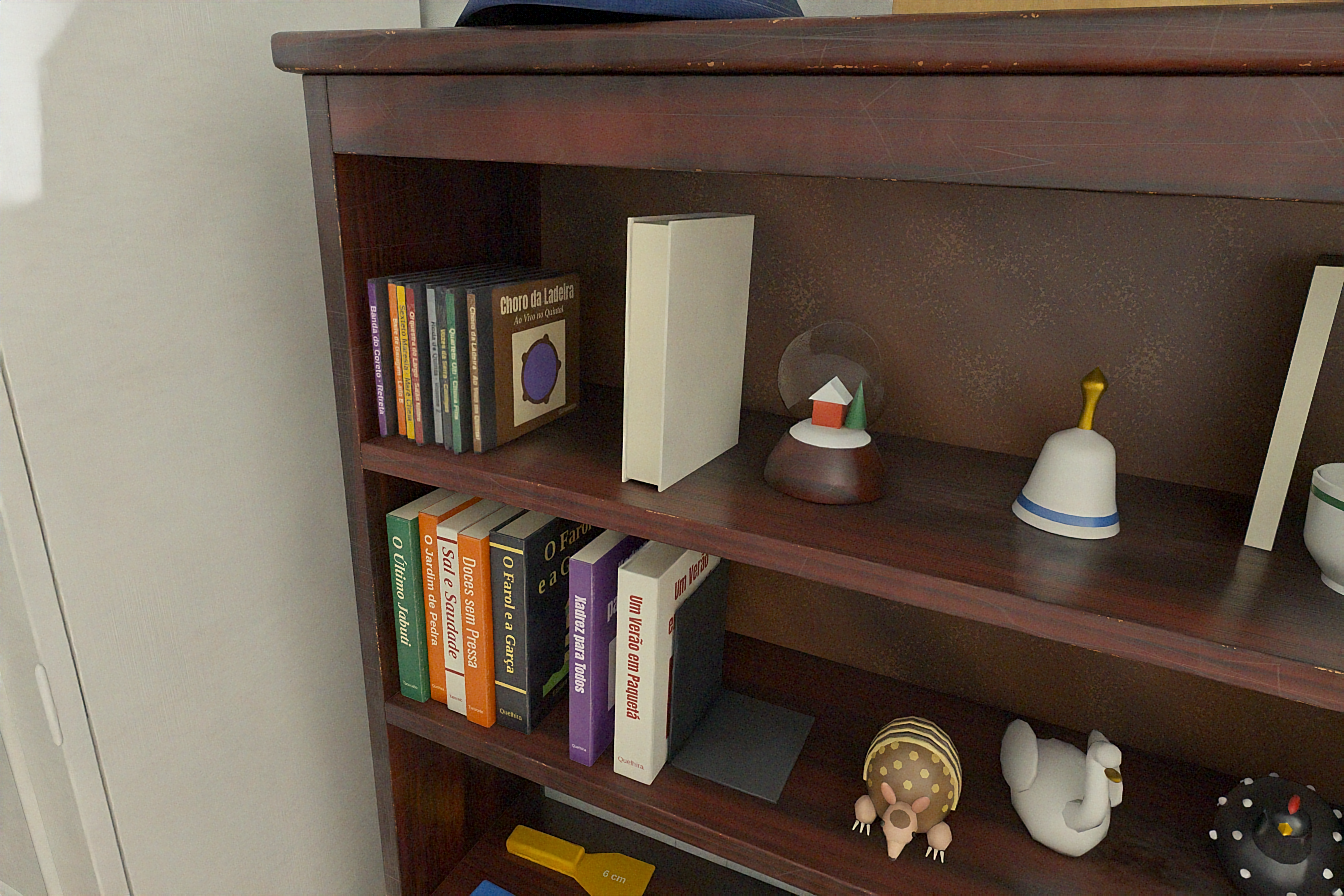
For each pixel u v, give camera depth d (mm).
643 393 534
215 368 646
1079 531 503
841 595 757
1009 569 461
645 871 844
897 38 367
